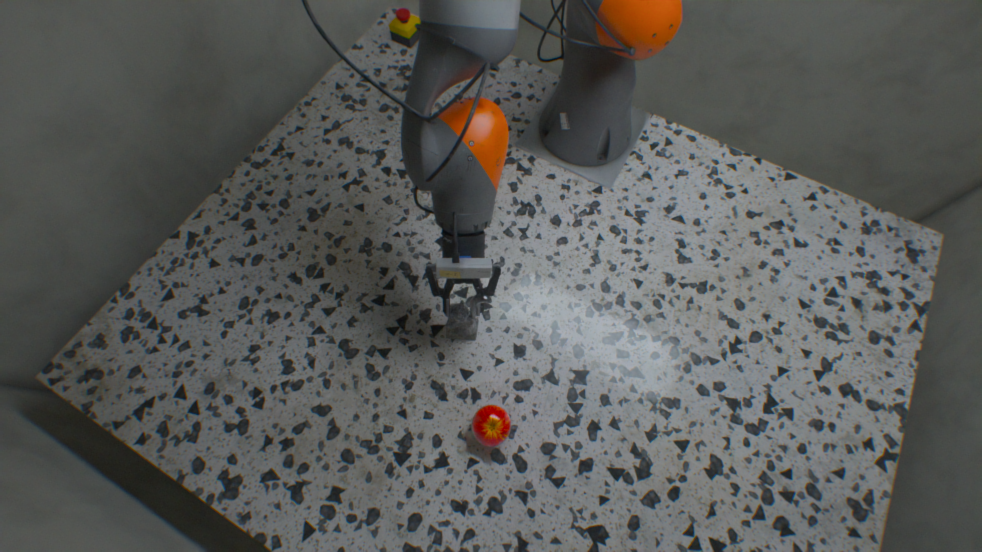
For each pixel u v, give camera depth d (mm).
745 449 874
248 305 984
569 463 863
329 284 1004
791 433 886
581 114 1008
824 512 832
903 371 934
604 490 845
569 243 1046
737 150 1151
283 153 1142
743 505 836
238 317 973
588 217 1073
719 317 978
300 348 947
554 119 1077
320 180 1110
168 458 863
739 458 868
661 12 742
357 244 1043
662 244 1046
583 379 925
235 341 952
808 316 980
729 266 1025
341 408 900
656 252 1038
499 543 811
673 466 862
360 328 965
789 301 993
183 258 1027
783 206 1087
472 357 941
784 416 898
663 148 1153
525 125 1180
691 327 969
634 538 815
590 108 986
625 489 846
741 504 837
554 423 891
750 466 862
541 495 841
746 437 883
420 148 628
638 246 1044
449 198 688
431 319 973
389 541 811
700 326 970
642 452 871
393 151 1145
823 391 918
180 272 1013
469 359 940
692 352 948
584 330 965
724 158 1141
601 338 958
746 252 1039
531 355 944
